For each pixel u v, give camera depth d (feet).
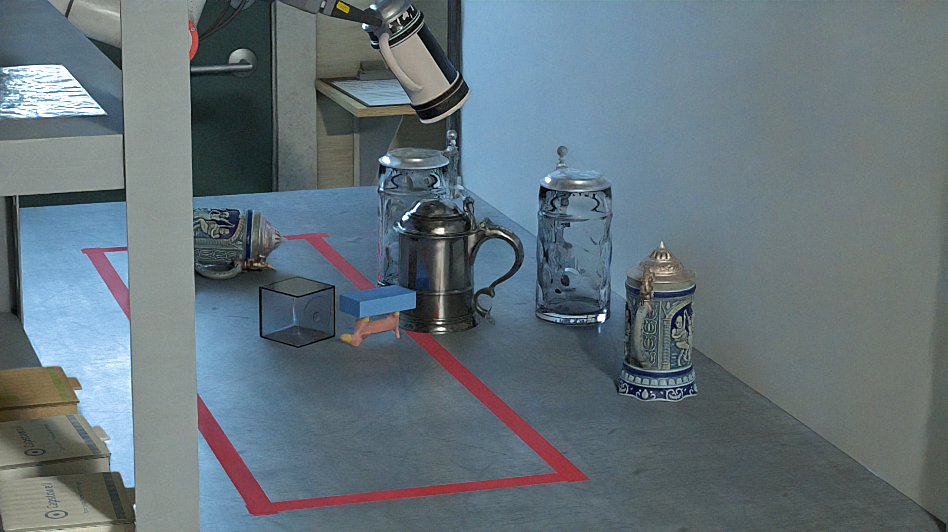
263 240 11.645
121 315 10.866
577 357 10.273
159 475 4.052
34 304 11.039
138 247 3.933
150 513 4.065
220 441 9.106
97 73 4.460
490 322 10.736
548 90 12.093
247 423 9.328
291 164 15.240
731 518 8.333
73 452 4.518
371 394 9.718
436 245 10.541
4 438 4.595
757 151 9.628
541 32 12.134
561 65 11.872
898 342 8.547
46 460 4.475
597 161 11.465
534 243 12.316
